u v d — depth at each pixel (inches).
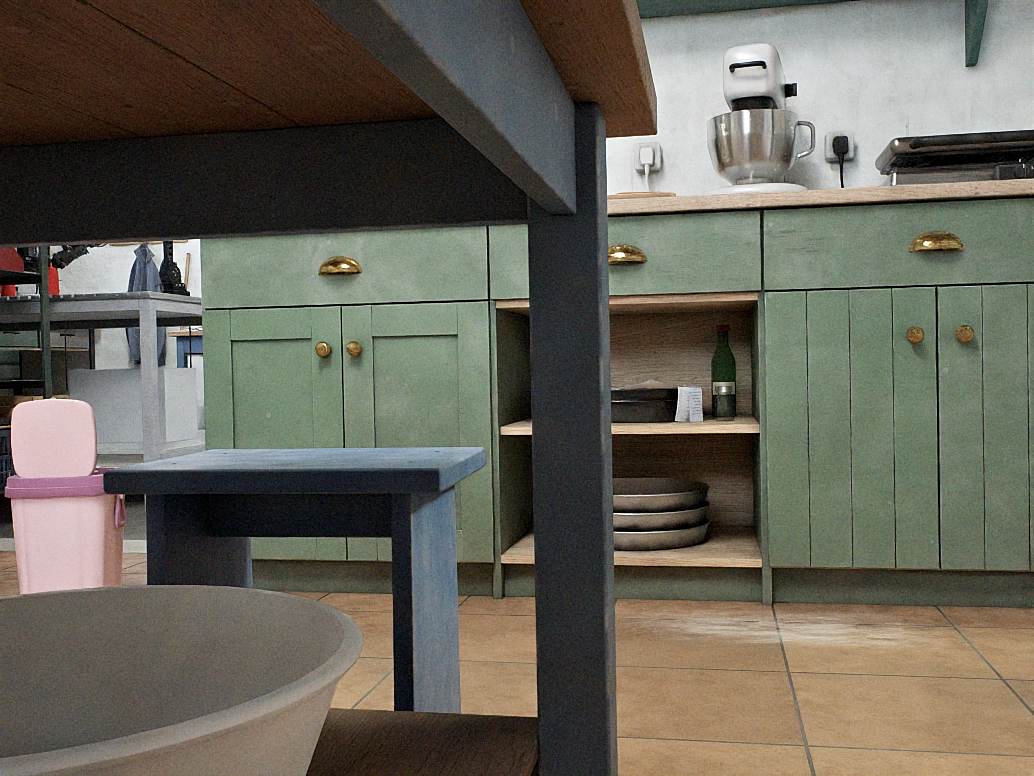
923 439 81.28
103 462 235.16
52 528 82.52
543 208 30.93
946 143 82.99
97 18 23.78
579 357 32.36
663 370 103.16
